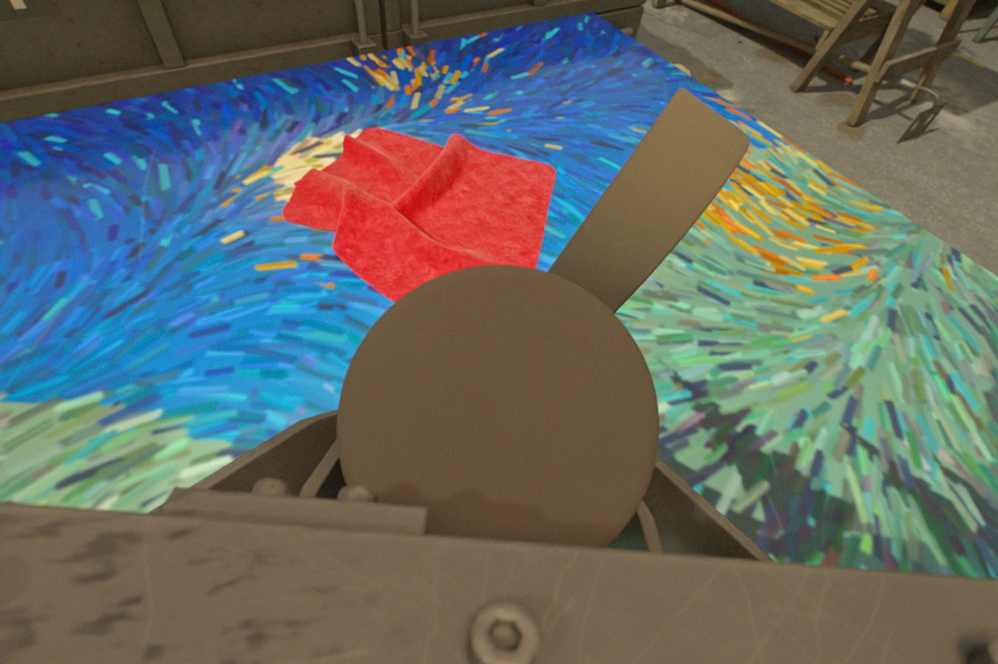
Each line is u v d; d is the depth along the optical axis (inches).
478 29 48.66
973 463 19.40
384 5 42.70
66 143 25.31
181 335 19.44
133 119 26.93
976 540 17.60
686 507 3.70
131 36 36.08
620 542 3.21
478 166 27.18
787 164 30.26
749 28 111.23
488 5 48.67
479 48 35.15
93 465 16.30
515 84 32.75
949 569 16.92
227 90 29.32
